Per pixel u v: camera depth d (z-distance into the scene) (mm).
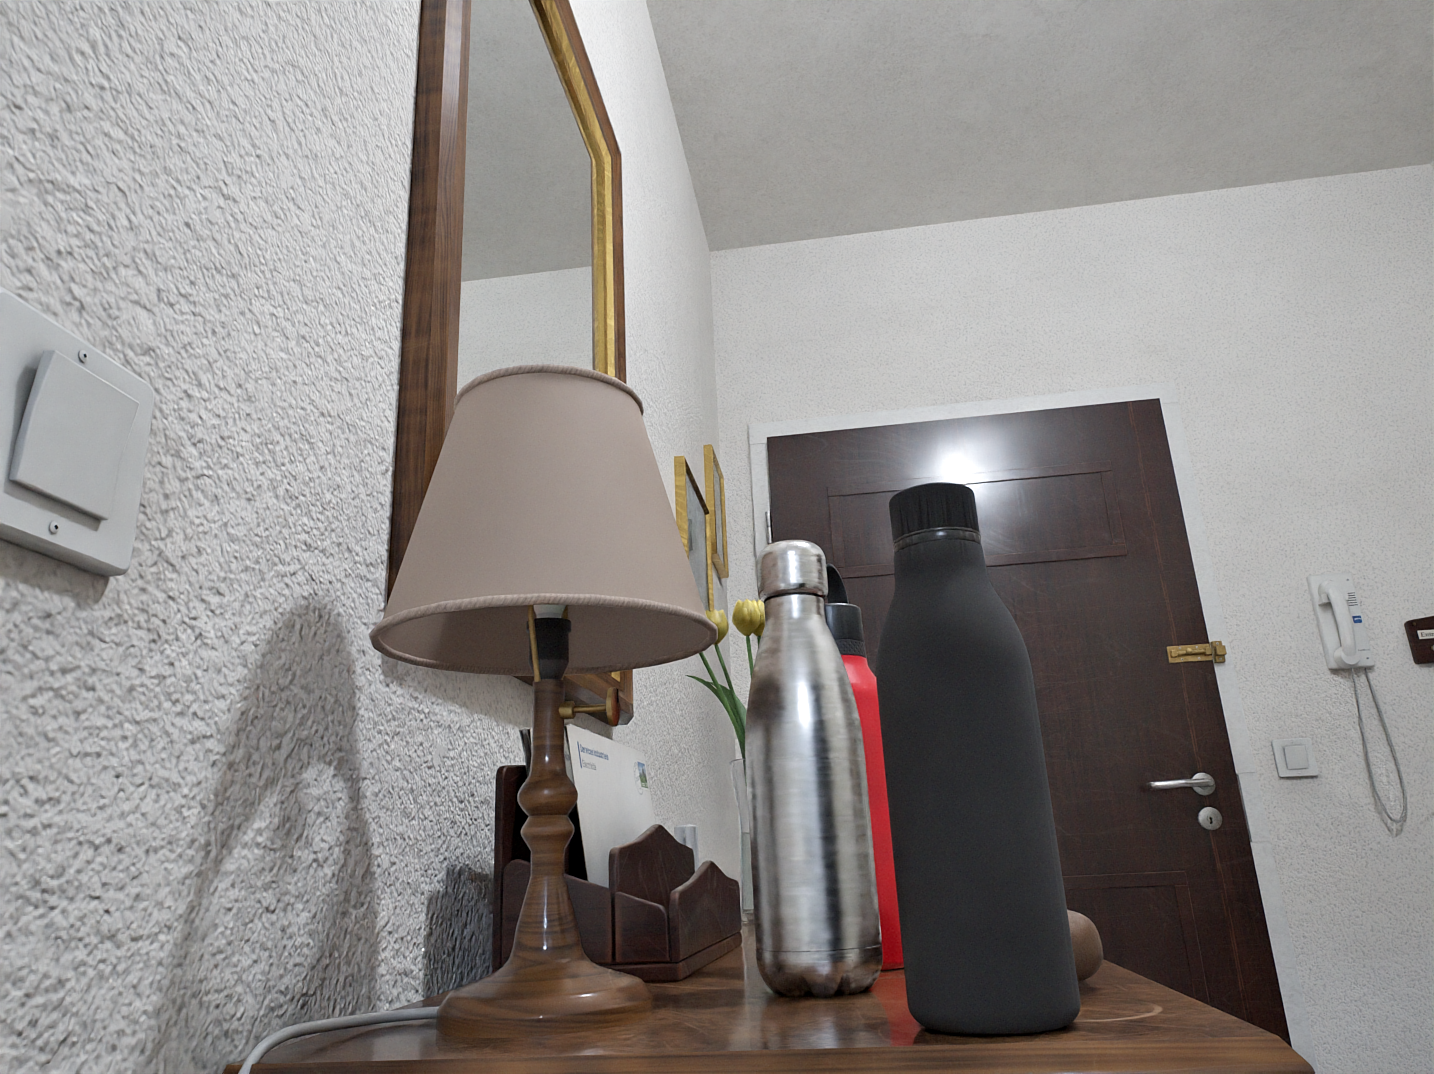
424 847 685
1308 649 2422
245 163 539
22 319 367
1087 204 2863
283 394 557
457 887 735
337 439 614
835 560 2618
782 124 2491
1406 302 2651
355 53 687
